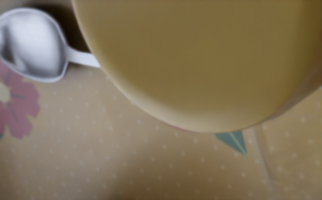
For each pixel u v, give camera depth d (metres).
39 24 0.337
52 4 0.332
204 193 0.317
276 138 0.290
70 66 0.338
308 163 0.285
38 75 0.343
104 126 0.337
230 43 0.081
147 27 0.086
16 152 0.376
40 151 0.366
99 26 0.090
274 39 0.078
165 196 0.330
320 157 0.281
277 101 0.080
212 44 0.082
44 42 0.340
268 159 0.294
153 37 0.086
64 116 0.349
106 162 0.343
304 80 0.078
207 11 0.081
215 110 0.085
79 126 0.346
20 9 0.334
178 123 0.088
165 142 0.321
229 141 0.302
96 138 0.342
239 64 0.081
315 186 0.286
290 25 0.076
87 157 0.349
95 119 0.339
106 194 0.350
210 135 0.306
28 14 0.337
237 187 0.307
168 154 0.322
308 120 0.280
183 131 0.313
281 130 0.287
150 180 0.332
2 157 0.383
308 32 0.076
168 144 0.320
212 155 0.309
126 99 0.325
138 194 0.338
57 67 0.337
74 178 0.358
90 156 0.348
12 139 0.374
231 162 0.305
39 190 0.375
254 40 0.079
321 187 0.285
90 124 0.342
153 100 0.089
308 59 0.077
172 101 0.088
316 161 0.283
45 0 0.334
